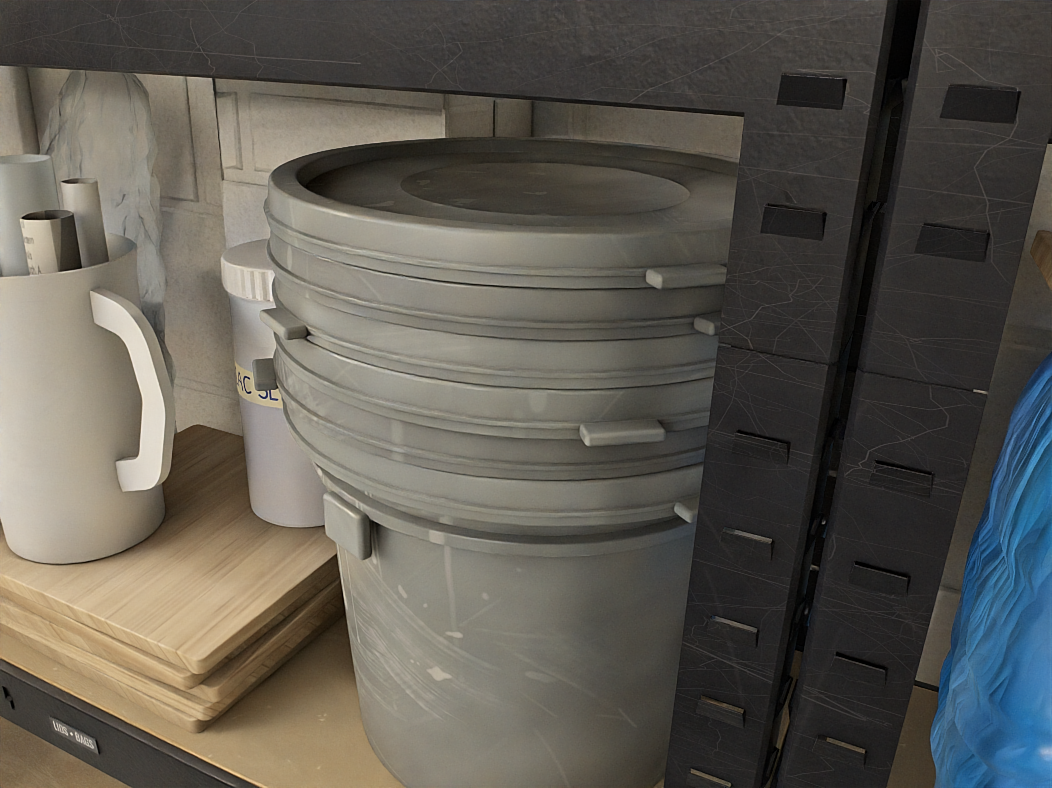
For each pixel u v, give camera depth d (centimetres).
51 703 59.5
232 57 34.6
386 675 49.6
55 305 55.6
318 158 49.7
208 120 95.0
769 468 30.3
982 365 26.2
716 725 35.0
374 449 39.9
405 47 31.2
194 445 80.2
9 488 60.3
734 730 34.7
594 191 46.9
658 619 45.9
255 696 59.7
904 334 26.9
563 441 37.7
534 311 35.4
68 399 58.1
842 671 31.6
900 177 25.4
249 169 76.1
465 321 35.7
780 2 25.3
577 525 38.8
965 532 74.0
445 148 57.5
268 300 60.8
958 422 27.0
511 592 42.9
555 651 44.6
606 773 49.8
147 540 65.8
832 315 27.6
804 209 27.1
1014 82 23.4
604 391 36.7
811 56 25.4
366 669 51.6
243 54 34.4
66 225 56.5
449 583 43.6
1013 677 36.7
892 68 26.2
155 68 36.6
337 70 32.7
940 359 26.6
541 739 47.4
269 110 72.8
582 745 48.0
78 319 56.7
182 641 55.5
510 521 38.8
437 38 30.5
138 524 64.7
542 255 34.6
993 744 37.7
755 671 33.3
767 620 32.4
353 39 32.0
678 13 26.8
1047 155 62.4
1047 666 35.0
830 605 31.0
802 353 28.5
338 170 50.7
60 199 110.1
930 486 27.9
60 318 56.0
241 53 34.4
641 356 36.7
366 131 69.3
